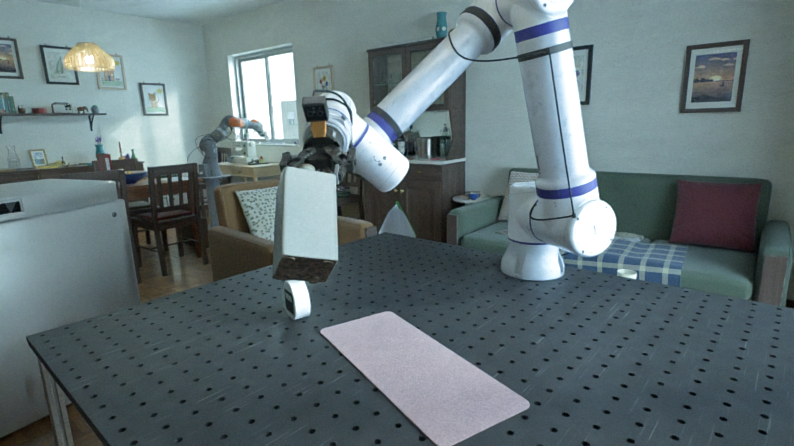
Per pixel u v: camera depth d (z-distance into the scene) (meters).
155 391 0.866
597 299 1.240
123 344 1.058
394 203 4.212
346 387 0.861
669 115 3.054
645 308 1.174
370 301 1.269
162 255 3.792
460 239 3.252
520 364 0.924
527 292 1.303
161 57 6.091
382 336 1.055
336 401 0.819
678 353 0.959
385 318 1.150
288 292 1.159
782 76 2.661
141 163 5.624
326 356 0.977
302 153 0.831
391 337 1.049
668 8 2.949
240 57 6.176
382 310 1.206
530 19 1.078
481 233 3.220
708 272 2.318
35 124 5.146
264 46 5.649
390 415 0.775
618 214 3.176
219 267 2.858
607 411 0.774
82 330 1.138
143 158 6.065
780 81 2.671
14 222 1.779
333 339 1.047
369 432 0.735
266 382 0.885
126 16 5.717
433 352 0.976
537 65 1.110
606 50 3.224
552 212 1.224
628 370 0.892
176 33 6.203
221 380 0.897
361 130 0.991
